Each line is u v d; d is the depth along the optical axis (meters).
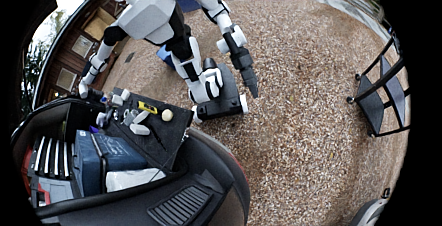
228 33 0.376
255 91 0.449
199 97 0.795
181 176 0.398
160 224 0.164
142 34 0.404
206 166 0.492
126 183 0.271
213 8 0.445
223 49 0.446
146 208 0.202
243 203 0.357
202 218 0.236
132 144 0.599
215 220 0.162
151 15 0.325
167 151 0.489
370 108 0.395
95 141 0.399
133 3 0.275
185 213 0.232
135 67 2.567
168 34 0.457
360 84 0.519
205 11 0.469
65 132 0.514
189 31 0.659
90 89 0.563
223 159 0.501
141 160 0.489
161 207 0.226
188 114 0.502
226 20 0.447
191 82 0.798
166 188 0.315
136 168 0.451
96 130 0.730
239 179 0.440
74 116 0.610
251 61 0.426
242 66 0.431
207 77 1.222
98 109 0.870
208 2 0.397
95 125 0.899
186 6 2.311
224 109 1.132
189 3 2.199
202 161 0.506
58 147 0.346
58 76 1.592
